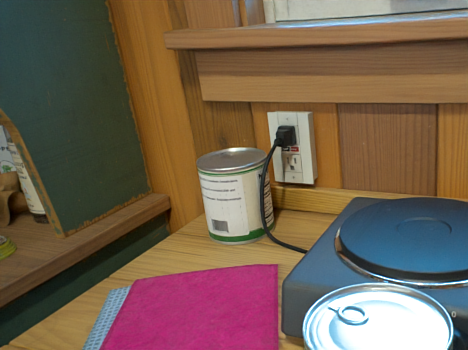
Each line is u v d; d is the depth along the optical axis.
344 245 0.535
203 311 0.581
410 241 0.531
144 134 0.940
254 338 0.527
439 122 0.716
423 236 0.544
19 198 0.891
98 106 0.849
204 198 0.740
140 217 0.904
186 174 0.936
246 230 0.737
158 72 0.875
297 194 0.832
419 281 0.476
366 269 0.502
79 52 0.811
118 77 0.882
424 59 0.676
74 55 0.803
